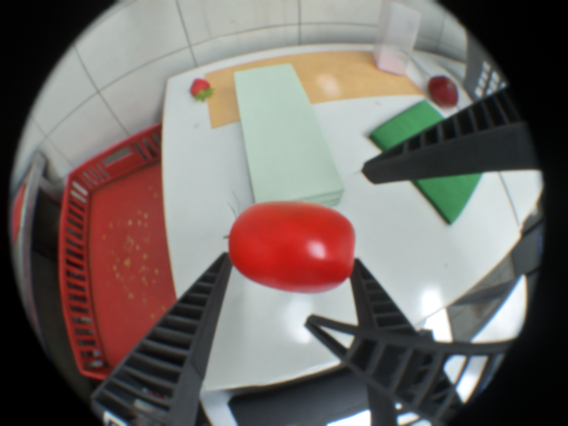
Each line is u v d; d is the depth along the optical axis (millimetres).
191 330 95
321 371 789
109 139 523
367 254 262
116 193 618
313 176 251
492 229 258
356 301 119
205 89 352
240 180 305
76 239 499
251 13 347
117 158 603
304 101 293
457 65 451
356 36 445
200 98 362
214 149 326
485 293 516
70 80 275
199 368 79
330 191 244
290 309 245
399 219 275
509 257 990
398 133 304
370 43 469
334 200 268
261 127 279
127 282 517
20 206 301
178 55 394
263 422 628
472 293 618
